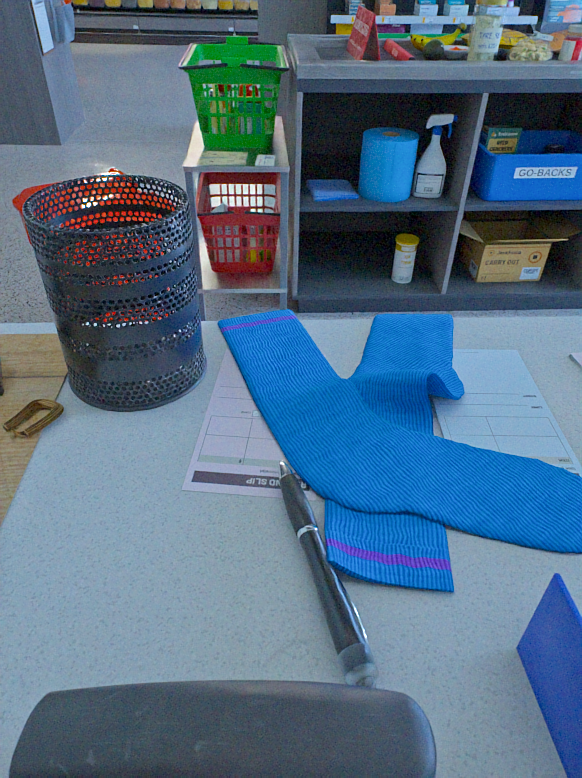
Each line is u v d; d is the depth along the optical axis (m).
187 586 0.288
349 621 0.259
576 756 0.219
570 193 2.012
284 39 3.657
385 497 0.327
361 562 0.294
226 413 0.393
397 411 0.386
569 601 0.220
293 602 0.282
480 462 0.352
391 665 0.259
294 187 1.903
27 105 3.816
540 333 0.482
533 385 0.420
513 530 0.315
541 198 2.018
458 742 0.236
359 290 2.192
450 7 3.351
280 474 0.336
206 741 0.183
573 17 3.540
